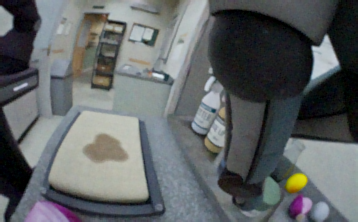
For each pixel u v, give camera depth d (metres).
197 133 0.380
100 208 0.085
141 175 0.145
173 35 1.869
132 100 1.325
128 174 0.138
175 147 0.285
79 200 0.076
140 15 2.229
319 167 0.161
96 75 2.416
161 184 0.176
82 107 0.277
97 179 0.108
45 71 0.699
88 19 1.941
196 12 1.160
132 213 0.100
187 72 1.329
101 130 0.191
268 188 0.147
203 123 0.364
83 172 0.104
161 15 2.407
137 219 0.104
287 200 0.167
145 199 0.122
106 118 0.232
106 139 0.178
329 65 0.147
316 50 0.190
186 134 0.353
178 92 1.411
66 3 0.408
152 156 0.231
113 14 1.944
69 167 0.096
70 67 1.107
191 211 0.141
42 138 0.660
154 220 0.112
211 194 0.162
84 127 0.177
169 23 2.493
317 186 0.135
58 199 0.052
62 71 0.956
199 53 1.220
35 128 0.647
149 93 1.366
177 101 1.464
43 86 0.760
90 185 0.095
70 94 1.306
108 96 2.366
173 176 0.201
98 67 2.256
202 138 0.361
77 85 2.244
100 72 2.546
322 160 0.159
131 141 0.201
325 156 0.151
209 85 0.324
